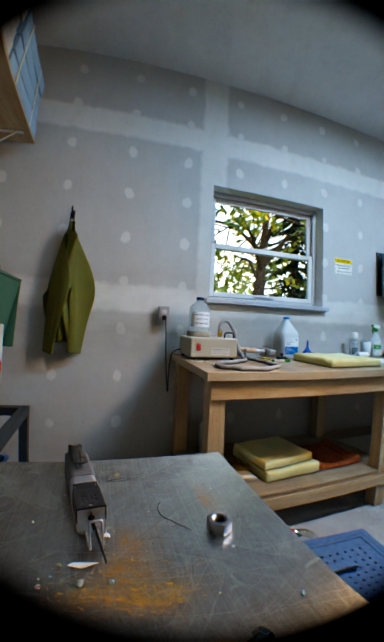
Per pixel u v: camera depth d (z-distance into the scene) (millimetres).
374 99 2225
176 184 2090
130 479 491
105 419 1879
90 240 1899
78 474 419
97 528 348
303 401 2334
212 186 2174
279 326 2151
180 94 2130
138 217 1999
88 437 1842
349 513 1579
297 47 1829
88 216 1901
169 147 2086
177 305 2055
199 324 1832
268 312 2270
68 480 420
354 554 1025
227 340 1791
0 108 1385
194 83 2169
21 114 1449
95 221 1913
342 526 1461
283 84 2199
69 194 1869
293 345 2075
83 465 448
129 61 2020
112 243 1940
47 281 1811
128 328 1949
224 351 1781
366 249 2608
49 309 1721
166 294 2035
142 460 568
